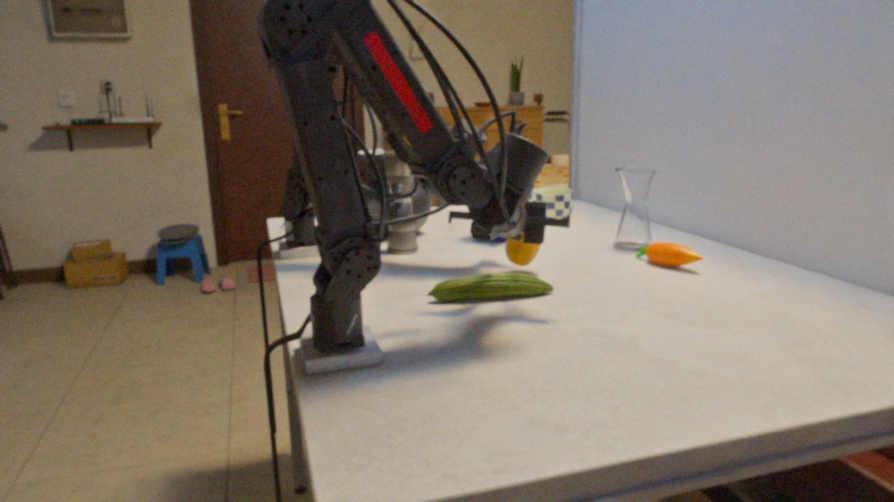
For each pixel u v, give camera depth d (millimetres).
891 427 644
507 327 847
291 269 1148
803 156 1080
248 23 3989
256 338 2937
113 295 3618
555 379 691
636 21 1500
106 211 3927
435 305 939
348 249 712
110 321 3200
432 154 727
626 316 880
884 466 1114
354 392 669
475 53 4391
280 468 1908
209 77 3977
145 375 2565
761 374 695
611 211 1644
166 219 4041
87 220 3907
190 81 3902
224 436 2093
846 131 998
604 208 1688
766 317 866
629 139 1570
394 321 876
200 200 4076
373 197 1335
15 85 3638
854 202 995
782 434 586
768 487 1576
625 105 1574
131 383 2495
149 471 1905
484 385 680
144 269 4058
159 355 2762
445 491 500
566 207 1502
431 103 715
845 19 983
